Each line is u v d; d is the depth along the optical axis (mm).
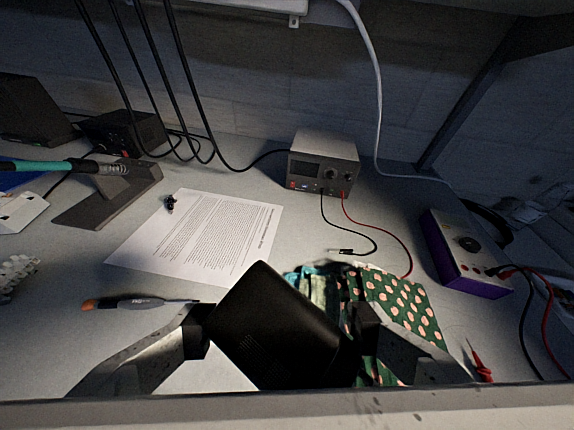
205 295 268
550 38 337
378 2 419
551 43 334
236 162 547
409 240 390
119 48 554
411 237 397
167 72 581
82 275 271
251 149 618
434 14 417
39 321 226
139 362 61
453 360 61
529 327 283
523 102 503
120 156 496
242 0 250
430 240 378
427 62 475
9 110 450
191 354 77
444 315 283
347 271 273
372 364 183
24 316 228
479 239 353
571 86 467
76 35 547
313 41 479
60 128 504
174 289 270
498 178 664
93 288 260
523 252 589
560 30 324
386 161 659
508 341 266
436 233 365
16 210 305
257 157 583
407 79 505
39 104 458
